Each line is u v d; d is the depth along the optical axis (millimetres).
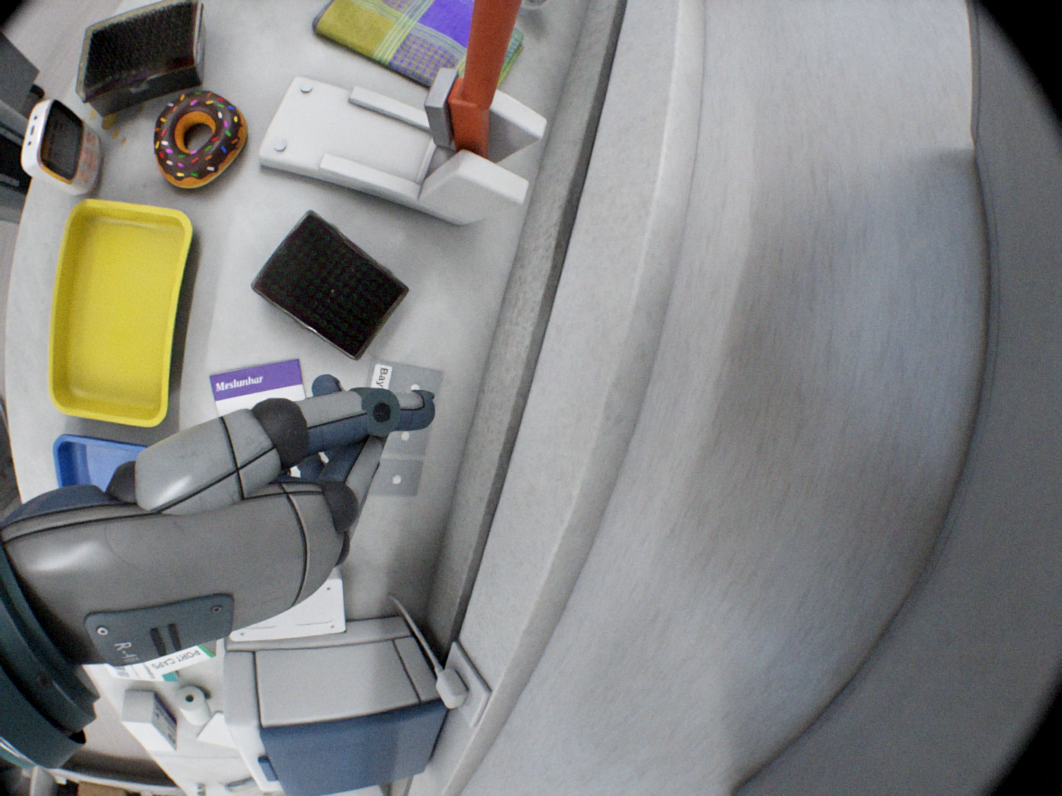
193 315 259
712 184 228
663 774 175
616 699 237
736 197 211
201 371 277
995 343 59
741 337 211
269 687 279
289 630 282
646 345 257
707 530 214
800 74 143
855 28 84
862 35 82
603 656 261
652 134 224
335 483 100
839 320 152
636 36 232
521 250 417
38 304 148
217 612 62
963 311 83
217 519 64
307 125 238
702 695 180
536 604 280
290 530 78
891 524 114
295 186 276
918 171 91
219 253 257
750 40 170
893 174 107
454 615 444
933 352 101
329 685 319
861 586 120
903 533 107
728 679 170
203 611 58
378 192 306
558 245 366
